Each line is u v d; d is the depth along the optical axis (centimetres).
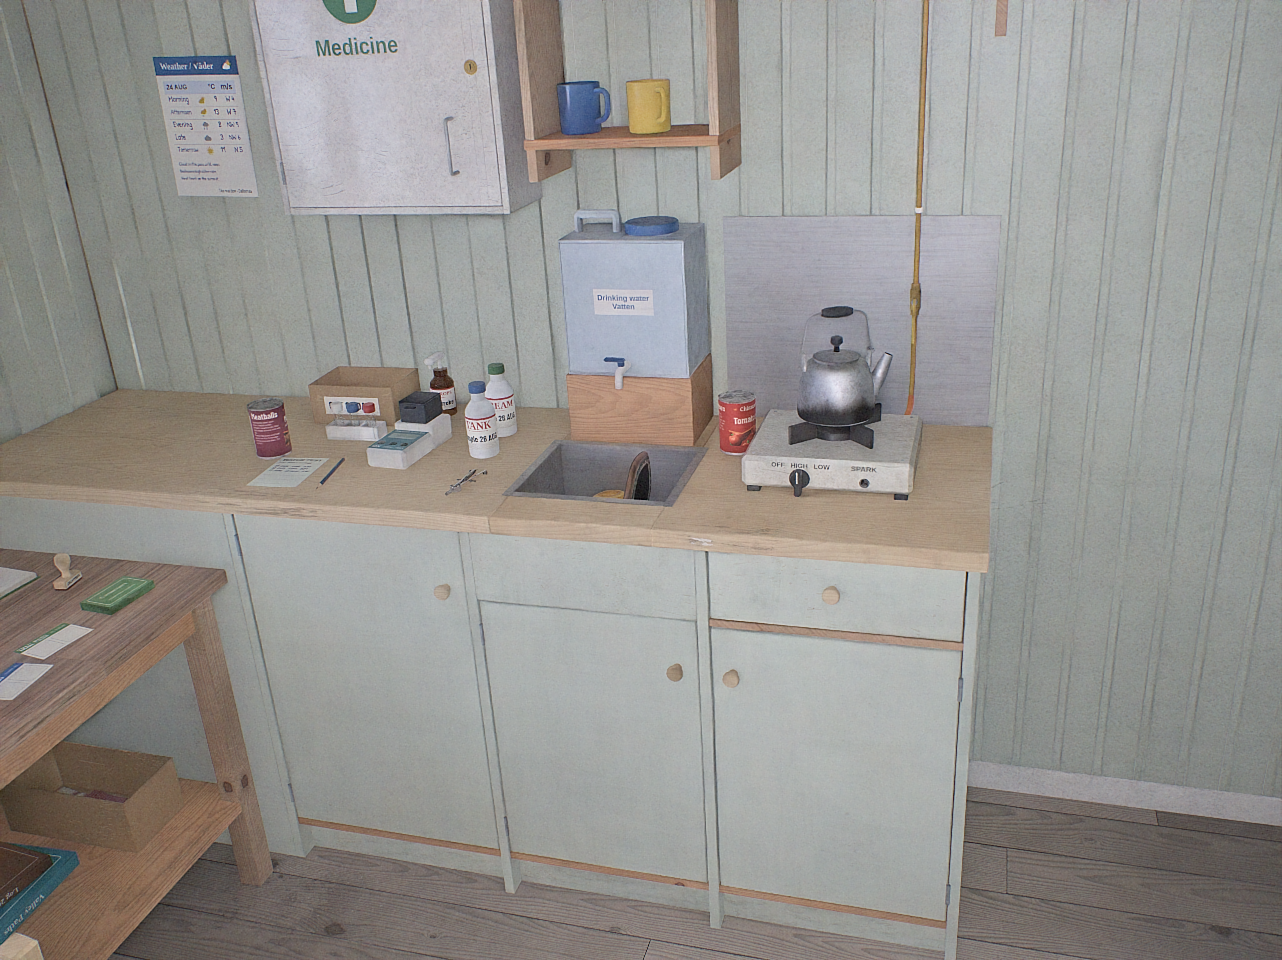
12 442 255.5
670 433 229.9
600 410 232.3
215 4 242.4
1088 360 220.3
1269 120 196.4
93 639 199.6
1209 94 197.4
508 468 224.3
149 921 239.2
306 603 225.5
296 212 235.4
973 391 228.1
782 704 203.3
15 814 232.0
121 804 221.4
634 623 205.4
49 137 265.2
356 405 242.6
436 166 222.9
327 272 259.9
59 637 200.7
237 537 223.3
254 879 246.7
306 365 271.3
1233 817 248.3
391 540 213.6
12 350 258.6
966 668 190.3
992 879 236.5
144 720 251.9
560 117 217.9
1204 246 207.1
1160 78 198.6
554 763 223.5
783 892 219.9
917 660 192.3
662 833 222.7
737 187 226.4
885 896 213.3
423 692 225.9
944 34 205.4
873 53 210.2
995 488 236.2
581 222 227.0
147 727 252.5
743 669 202.7
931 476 208.8
